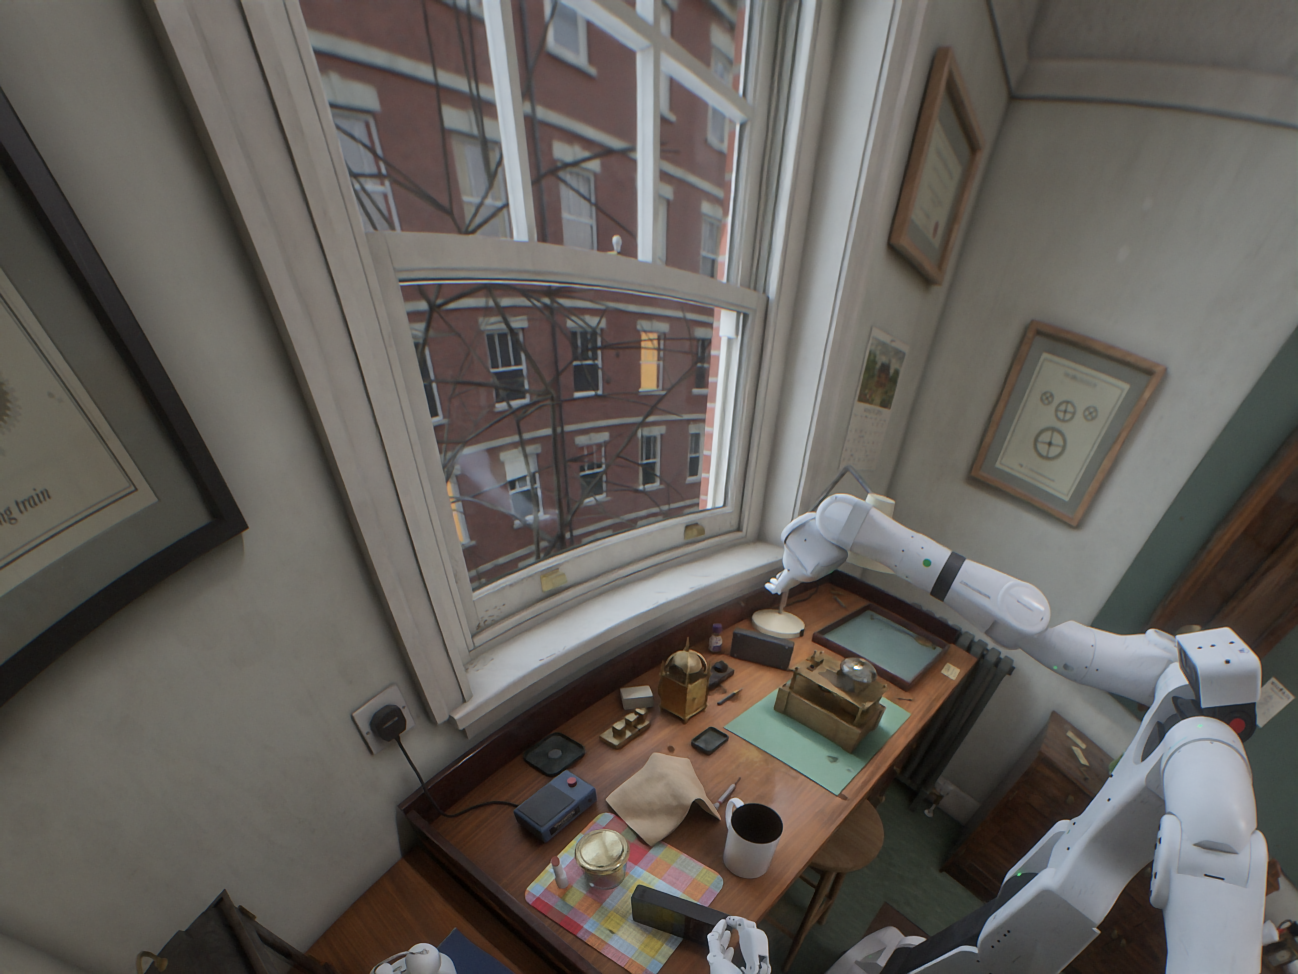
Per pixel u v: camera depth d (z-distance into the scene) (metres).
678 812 0.742
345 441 0.241
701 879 0.744
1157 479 0.524
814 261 0.329
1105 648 0.411
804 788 0.837
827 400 0.603
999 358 0.524
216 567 0.251
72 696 0.203
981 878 1.799
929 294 0.433
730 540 0.972
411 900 0.769
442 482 0.435
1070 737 1.267
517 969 0.730
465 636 0.682
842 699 0.848
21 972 0.236
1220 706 0.247
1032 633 0.452
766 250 0.320
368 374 0.202
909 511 1.117
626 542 0.788
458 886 0.783
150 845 0.372
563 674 0.811
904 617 1.179
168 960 0.340
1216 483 0.426
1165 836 0.275
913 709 0.973
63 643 0.163
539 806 0.741
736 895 0.739
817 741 0.889
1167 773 0.298
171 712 0.311
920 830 2.036
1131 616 0.864
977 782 1.861
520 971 0.729
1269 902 1.020
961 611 0.509
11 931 0.236
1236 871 0.224
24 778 0.196
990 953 0.728
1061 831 0.602
